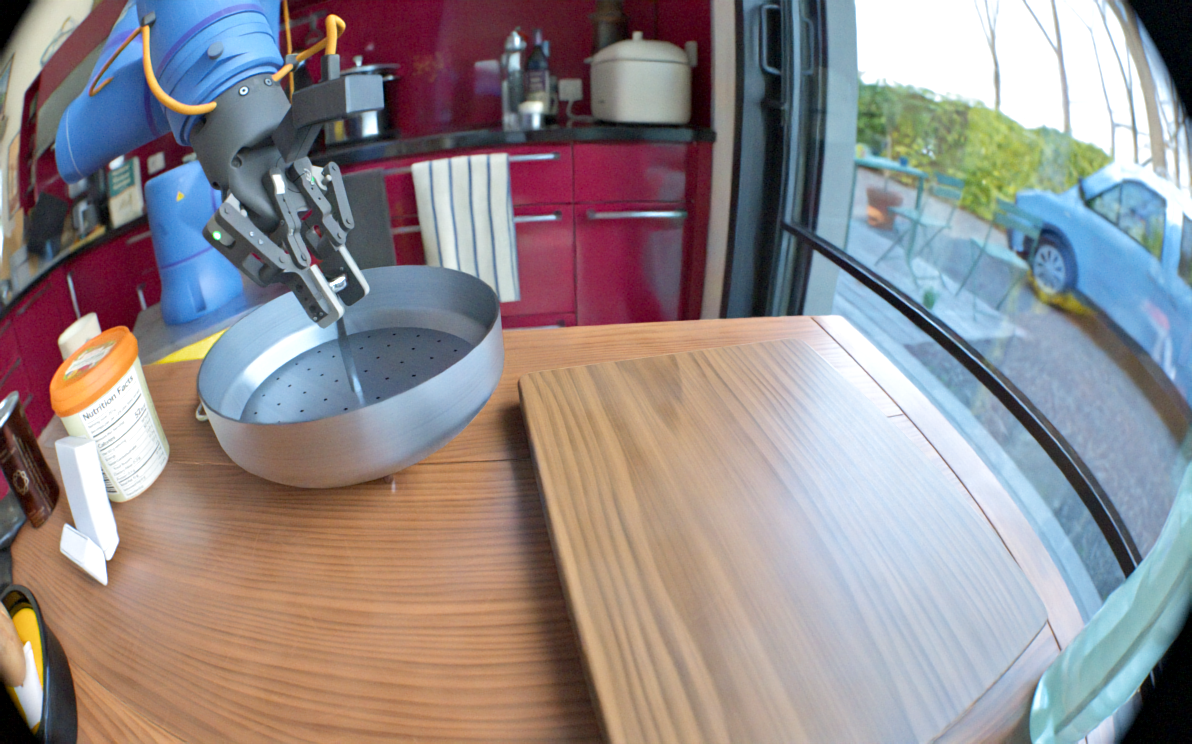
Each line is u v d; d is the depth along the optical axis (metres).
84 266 0.937
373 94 0.234
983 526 0.202
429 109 1.449
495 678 0.187
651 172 1.100
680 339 0.457
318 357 0.376
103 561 0.176
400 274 0.405
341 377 0.348
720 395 0.333
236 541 0.240
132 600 0.174
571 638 0.207
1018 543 0.206
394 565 0.241
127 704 0.105
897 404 0.356
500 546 0.257
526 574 0.240
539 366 0.419
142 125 0.243
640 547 0.225
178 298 0.652
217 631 0.181
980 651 0.135
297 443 0.218
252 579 0.218
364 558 0.244
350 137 1.194
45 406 0.804
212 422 0.230
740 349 0.388
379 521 0.269
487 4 1.276
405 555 0.248
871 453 0.272
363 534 0.259
